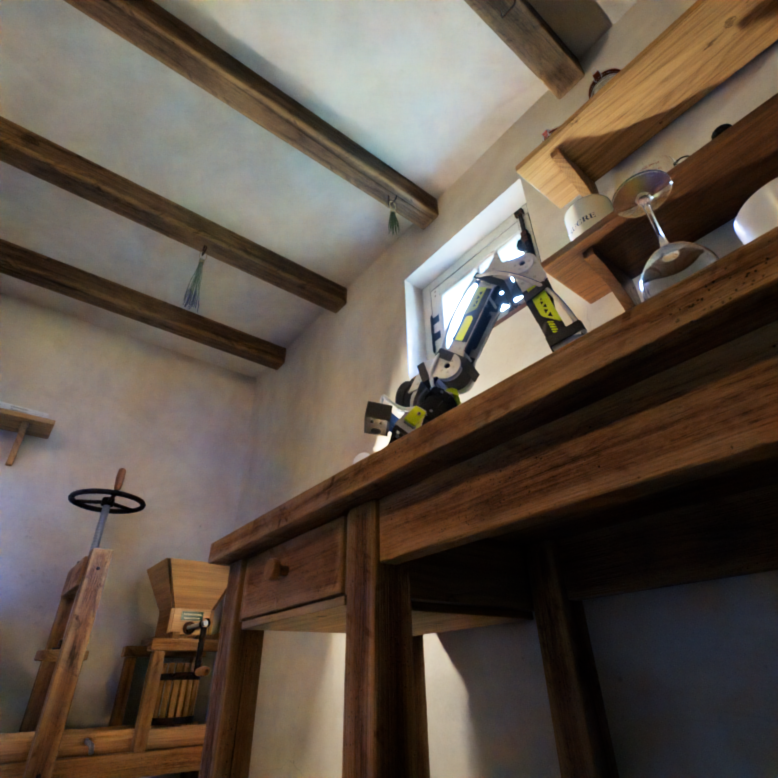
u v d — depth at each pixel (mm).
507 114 1707
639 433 453
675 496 777
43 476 2170
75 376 2435
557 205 1384
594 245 1038
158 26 1363
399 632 665
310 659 1671
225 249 2054
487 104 1675
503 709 1052
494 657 1110
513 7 1345
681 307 407
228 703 914
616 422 475
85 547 2154
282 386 2702
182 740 1744
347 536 777
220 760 868
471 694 1127
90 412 2406
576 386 477
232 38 1485
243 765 887
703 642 809
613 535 897
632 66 1076
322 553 808
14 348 2318
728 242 990
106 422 2432
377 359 1966
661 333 414
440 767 1130
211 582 2068
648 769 813
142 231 2095
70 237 2112
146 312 2381
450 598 837
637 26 1397
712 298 389
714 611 811
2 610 1898
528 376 517
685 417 425
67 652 1599
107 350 2591
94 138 1739
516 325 1398
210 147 1780
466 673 1156
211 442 2733
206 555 2457
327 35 1485
